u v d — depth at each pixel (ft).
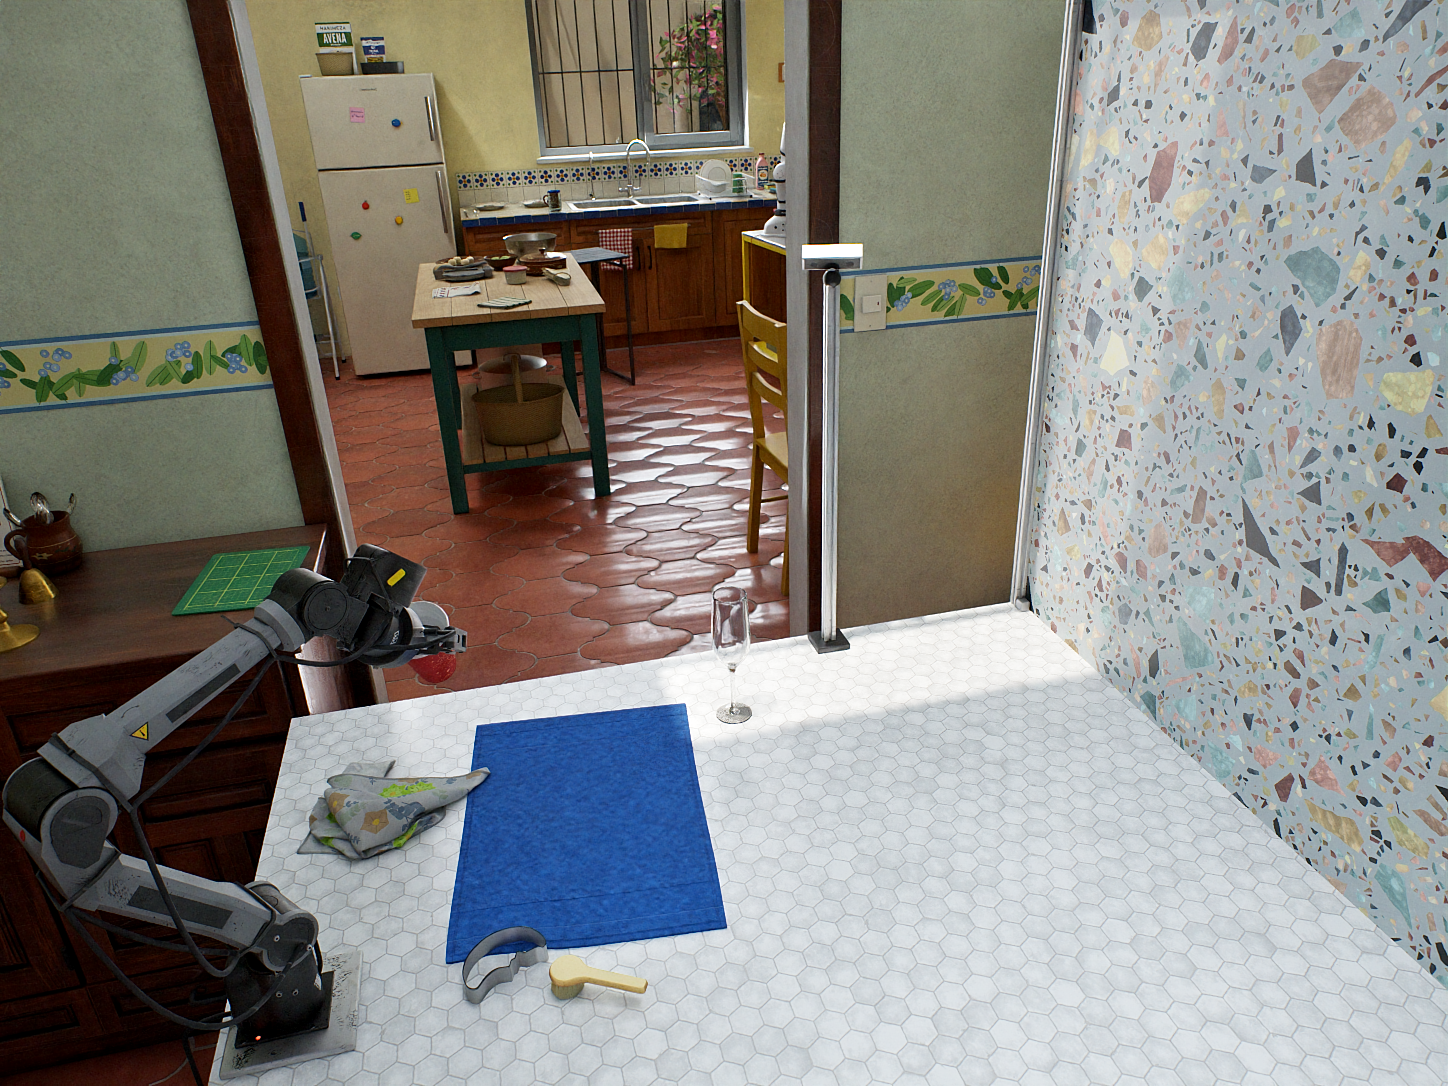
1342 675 3.924
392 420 18.213
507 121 21.367
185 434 6.402
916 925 4.007
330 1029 3.625
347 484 15.402
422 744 5.200
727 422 17.436
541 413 14.332
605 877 4.285
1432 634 3.514
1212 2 4.108
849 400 7.406
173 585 6.011
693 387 19.389
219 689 3.114
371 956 3.960
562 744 5.139
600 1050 3.546
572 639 10.993
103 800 2.842
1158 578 4.955
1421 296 3.382
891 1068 3.444
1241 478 4.311
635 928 4.026
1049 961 3.826
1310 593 4.025
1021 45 6.681
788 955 3.894
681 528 13.547
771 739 5.137
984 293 7.320
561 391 14.686
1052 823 4.508
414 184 19.325
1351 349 3.681
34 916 5.763
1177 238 4.497
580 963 3.767
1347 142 3.580
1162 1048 3.478
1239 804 4.578
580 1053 3.538
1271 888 4.118
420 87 18.701
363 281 19.796
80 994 6.042
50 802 2.760
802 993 3.734
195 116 5.735
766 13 21.732
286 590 3.320
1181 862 4.266
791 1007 3.680
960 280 7.236
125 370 6.169
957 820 4.547
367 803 4.572
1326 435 3.843
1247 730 4.485
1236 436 4.307
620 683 5.651
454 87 20.877
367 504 14.669
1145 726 5.128
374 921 4.123
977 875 4.239
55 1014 6.054
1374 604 3.733
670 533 13.392
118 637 5.468
